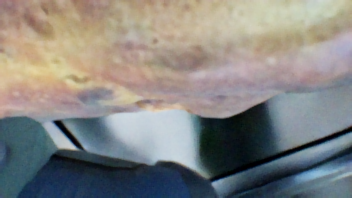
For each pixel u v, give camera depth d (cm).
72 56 15.1
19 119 7.7
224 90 15.1
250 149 83.9
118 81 15.3
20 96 16.1
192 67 14.8
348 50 14.4
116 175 6.7
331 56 14.4
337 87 83.8
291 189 82.2
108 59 15.0
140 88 15.4
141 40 14.8
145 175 6.6
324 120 84.5
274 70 14.7
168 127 81.7
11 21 15.0
